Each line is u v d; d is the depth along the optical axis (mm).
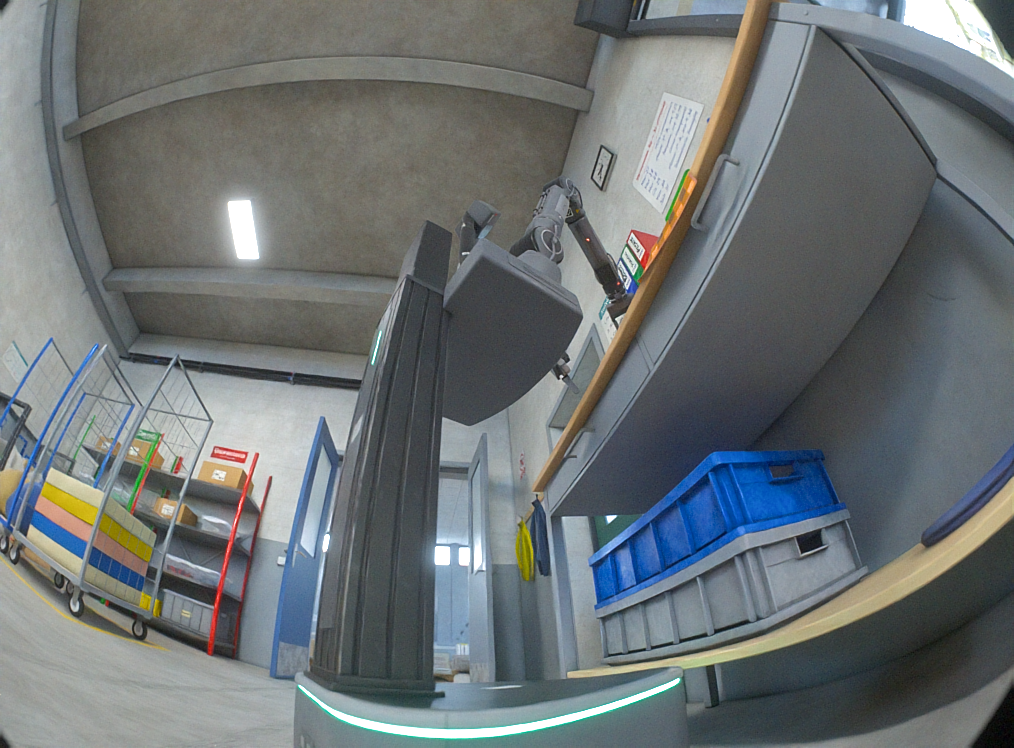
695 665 404
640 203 1847
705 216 535
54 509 938
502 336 809
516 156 3231
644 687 285
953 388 339
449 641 11931
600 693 264
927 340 417
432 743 185
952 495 301
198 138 2636
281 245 3745
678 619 573
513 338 814
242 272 3823
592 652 1904
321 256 3907
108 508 1150
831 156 344
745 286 534
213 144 2735
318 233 3695
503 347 833
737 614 435
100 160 2345
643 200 1813
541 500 3061
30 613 298
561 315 772
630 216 1964
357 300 4009
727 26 826
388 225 3709
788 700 480
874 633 385
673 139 1482
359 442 516
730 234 476
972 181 202
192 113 2414
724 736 446
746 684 712
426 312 723
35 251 1838
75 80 1369
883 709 157
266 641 2424
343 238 3772
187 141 2621
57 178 1795
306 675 343
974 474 250
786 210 426
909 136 259
